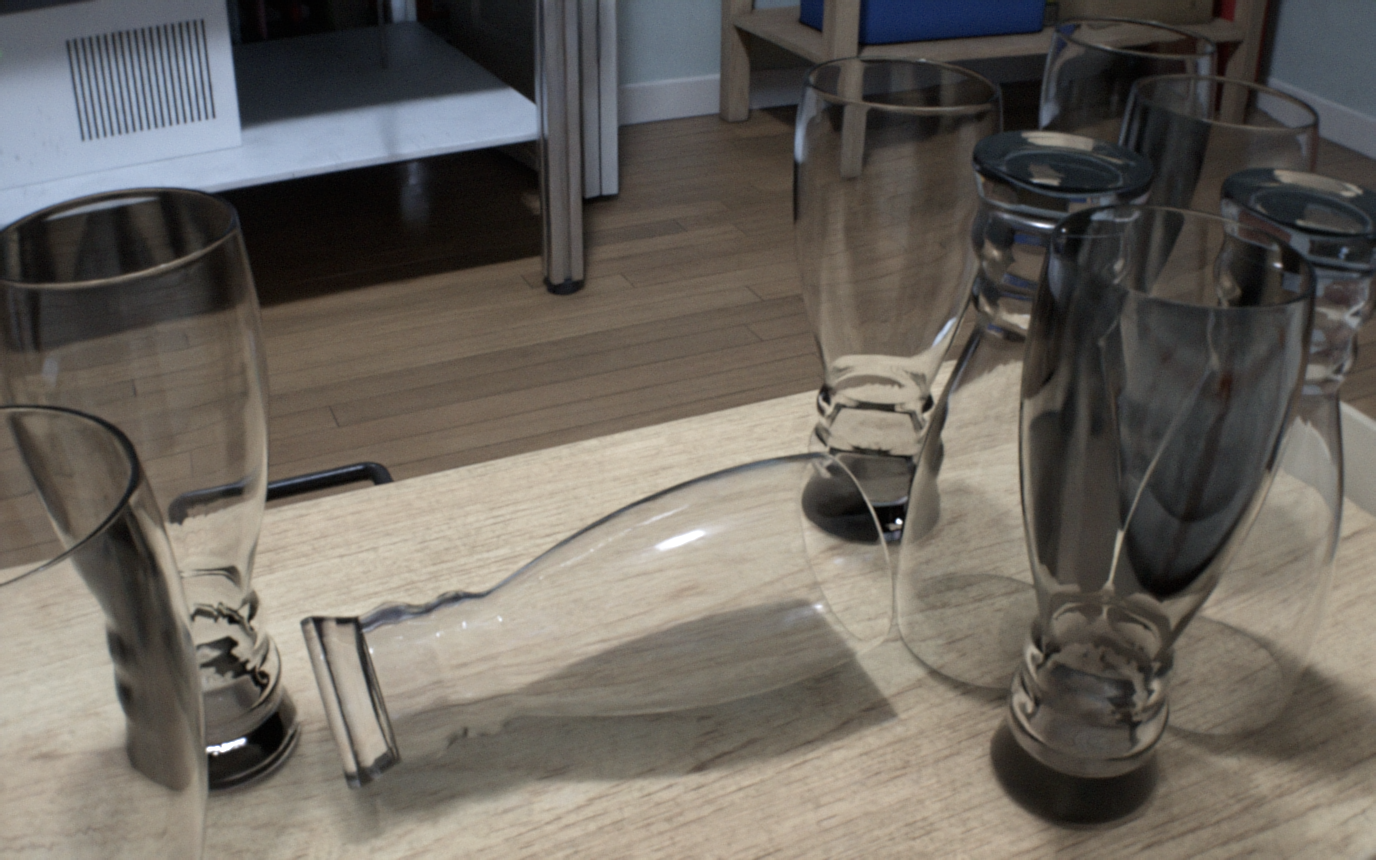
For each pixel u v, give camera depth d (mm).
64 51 1624
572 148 1819
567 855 436
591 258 2043
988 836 442
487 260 2036
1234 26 2619
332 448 1553
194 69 1713
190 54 1702
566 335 1812
